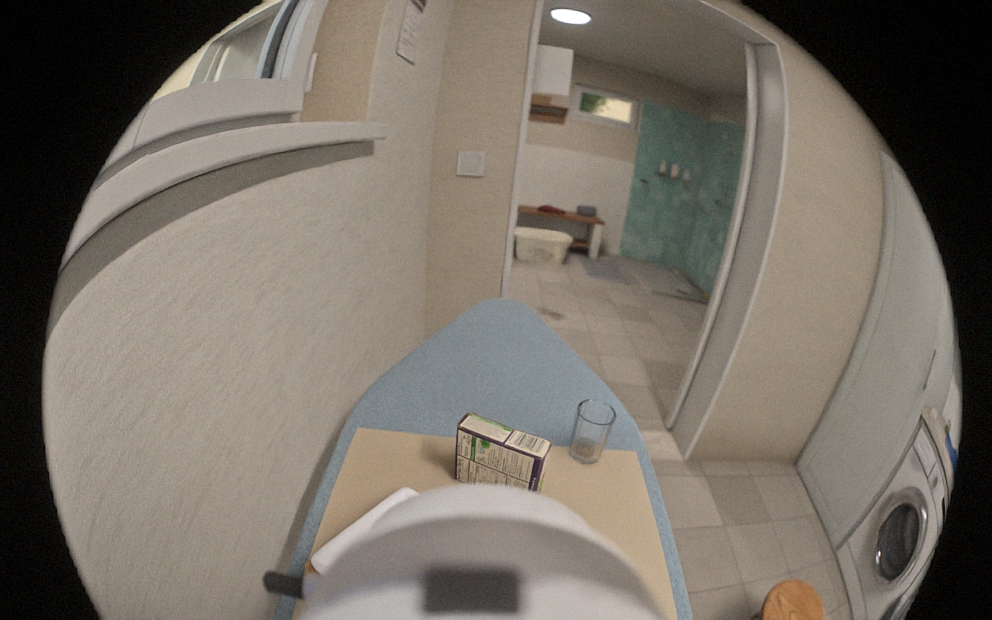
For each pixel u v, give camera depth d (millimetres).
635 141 3623
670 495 1567
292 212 355
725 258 1388
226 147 174
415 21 480
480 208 1129
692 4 574
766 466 1745
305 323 448
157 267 169
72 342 86
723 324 1464
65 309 70
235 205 247
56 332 62
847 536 1182
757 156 1054
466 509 68
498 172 1058
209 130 256
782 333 1328
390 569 51
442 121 955
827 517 1369
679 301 3506
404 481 402
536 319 737
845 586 1062
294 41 294
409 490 334
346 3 309
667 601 308
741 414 1583
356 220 561
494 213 1138
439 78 860
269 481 379
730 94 2621
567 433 490
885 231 889
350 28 358
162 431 198
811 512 1474
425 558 52
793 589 846
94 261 94
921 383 760
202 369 249
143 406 174
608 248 4451
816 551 1272
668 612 298
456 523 63
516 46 791
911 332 823
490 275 1262
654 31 1643
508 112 938
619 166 3829
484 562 51
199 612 209
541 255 3791
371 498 379
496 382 562
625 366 2380
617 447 477
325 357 529
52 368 61
